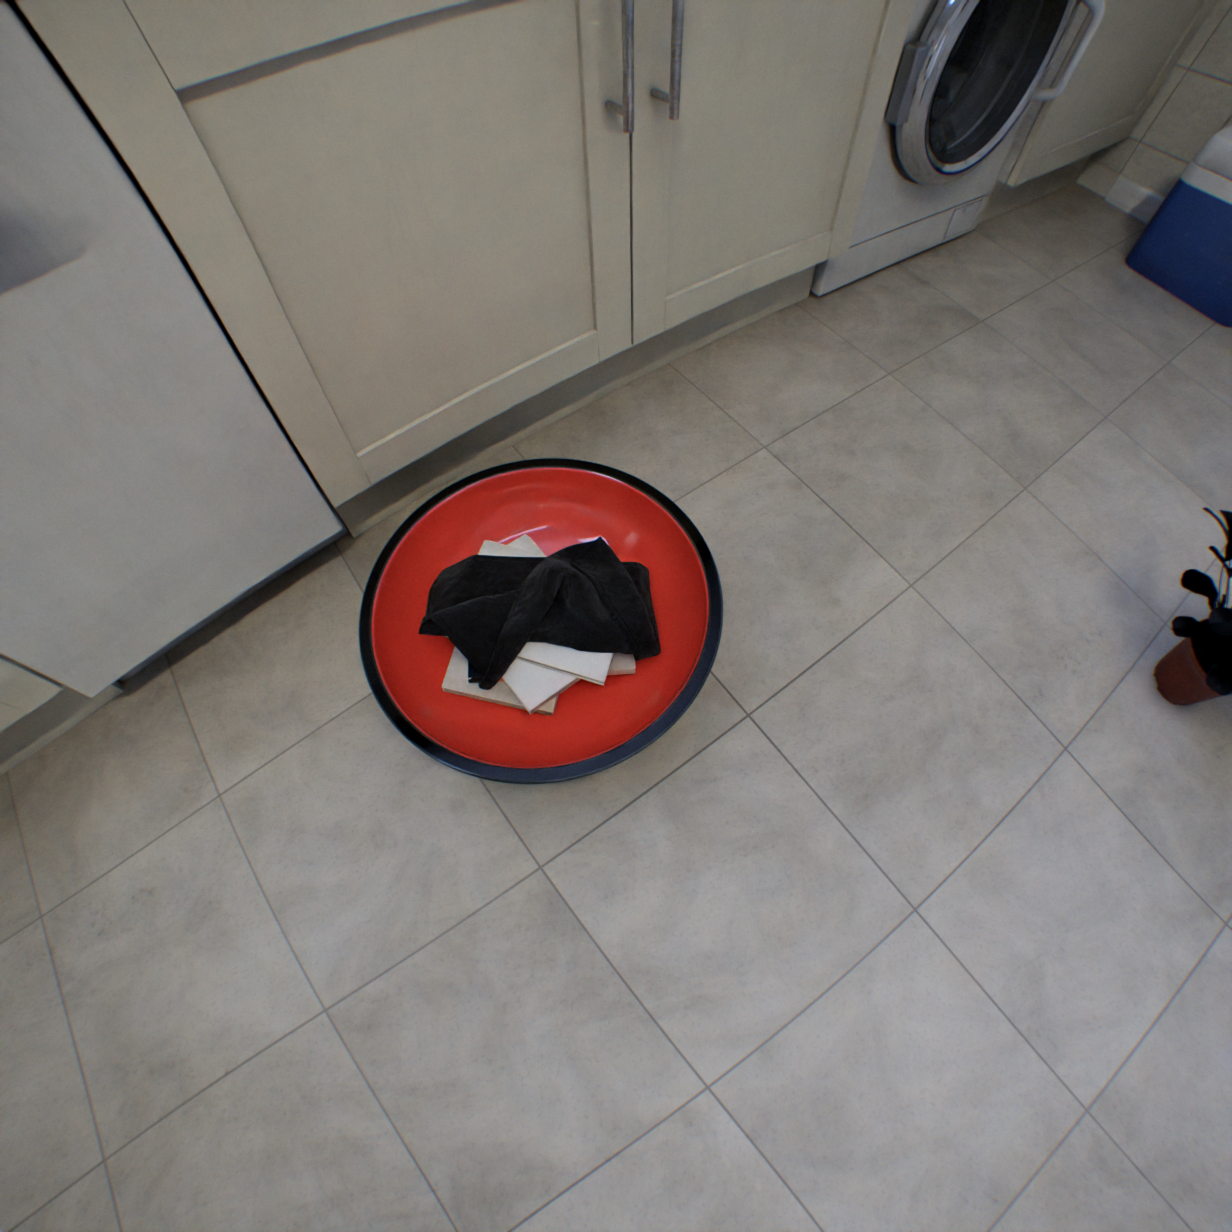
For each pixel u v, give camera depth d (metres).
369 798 0.811
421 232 0.619
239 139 0.442
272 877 0.761
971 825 0.783
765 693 0.871
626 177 0.706
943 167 1.038
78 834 0.777
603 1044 0.679
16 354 0.441
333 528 0.856
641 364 1.109
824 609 0.927
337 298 0.618
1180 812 0.773
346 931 0.734
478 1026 0.687
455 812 0.804
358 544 0.988
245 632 0.921
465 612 0.790
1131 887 0.732
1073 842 0.764
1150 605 0.923
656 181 0.735
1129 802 0.784
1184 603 0.924
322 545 0.979
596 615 0.798
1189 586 0.718
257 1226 0.580
